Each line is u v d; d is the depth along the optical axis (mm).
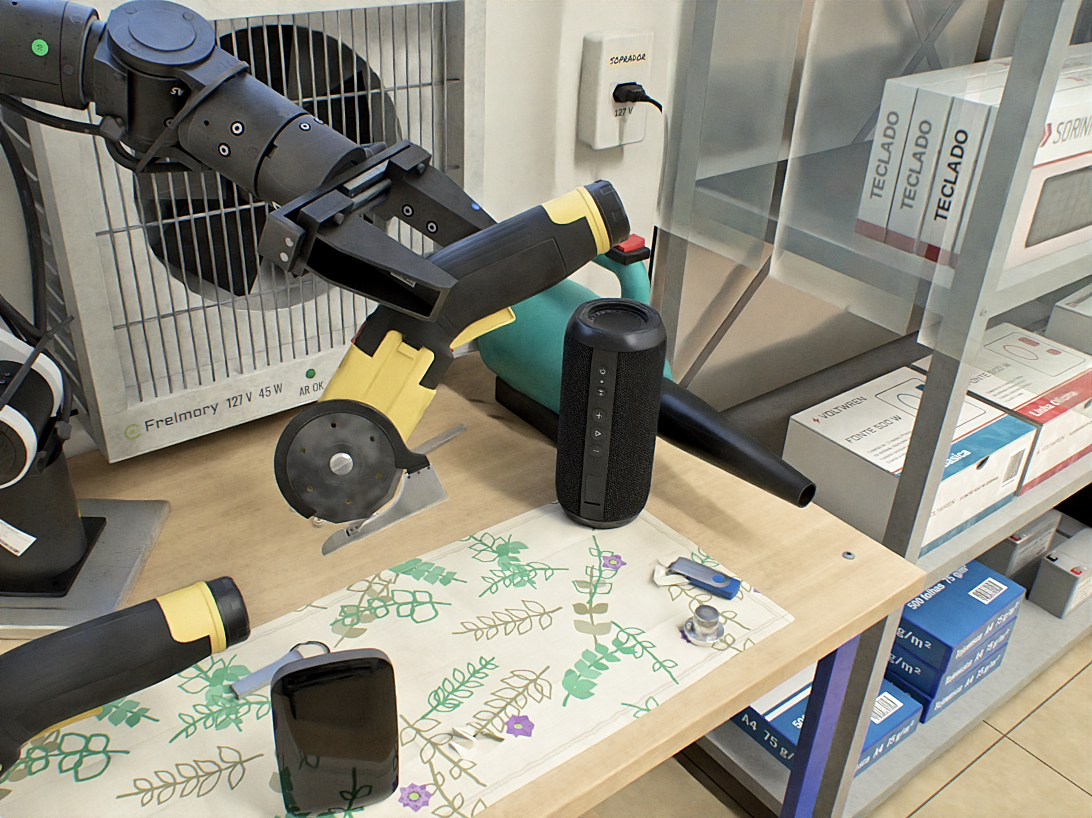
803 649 728
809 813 967
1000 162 894
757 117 1286
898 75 1433
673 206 1229
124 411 799
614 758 637
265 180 575
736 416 1459
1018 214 924
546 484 891
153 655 536
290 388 886
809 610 764
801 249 1098
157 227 867
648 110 1165
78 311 743
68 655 517
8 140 676
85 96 588
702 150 1250
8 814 584
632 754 640
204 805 594
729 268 1383
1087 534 1799
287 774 561
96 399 781
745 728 1496
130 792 600
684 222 1222
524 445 943
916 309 1754
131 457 900
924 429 1036
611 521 826
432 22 825
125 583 739
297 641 712
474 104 878
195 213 847
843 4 1295
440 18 861
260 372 861
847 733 1251
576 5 1041
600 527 833
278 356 885
